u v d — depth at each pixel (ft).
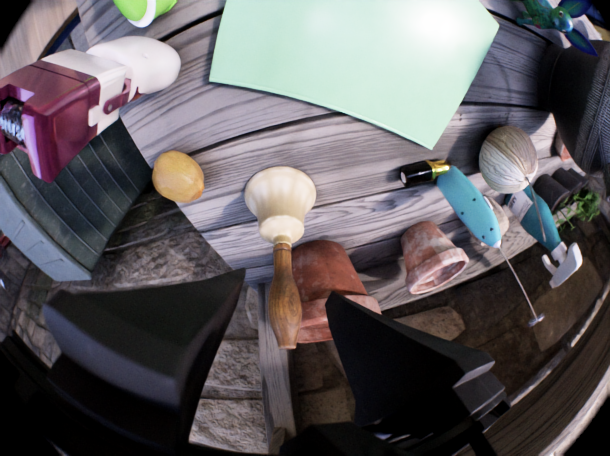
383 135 0.637
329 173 0.726
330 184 0.763
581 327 0.473
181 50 0.360
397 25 0.357
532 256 1.089
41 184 0.853
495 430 0.339
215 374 1.042
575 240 0.934
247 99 0.502
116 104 0.190
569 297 0.696
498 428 0.338
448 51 0.397
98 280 1.749
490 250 1.151
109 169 1.917
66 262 1.149
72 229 1.264
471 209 0.611
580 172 0.992
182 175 0.505
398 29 0.365
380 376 0.189
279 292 0.473
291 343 0.406
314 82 0.465
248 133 0.608
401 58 0.425
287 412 0.711
